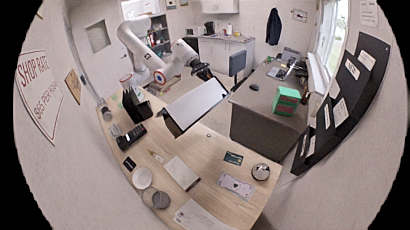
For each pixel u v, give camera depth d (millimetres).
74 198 73
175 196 410
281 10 1594
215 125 1832
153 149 578
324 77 754
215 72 3023
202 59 2954
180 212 358
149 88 2614
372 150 89
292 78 1348
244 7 1989
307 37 1605
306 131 637
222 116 1952
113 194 229
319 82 726
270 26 1901
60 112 187
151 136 639
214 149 570
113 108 844
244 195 400
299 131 796
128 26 471
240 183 439
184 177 467
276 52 2247
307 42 1666
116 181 323
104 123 722
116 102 902
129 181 441
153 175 476
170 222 324
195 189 434
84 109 499
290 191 521
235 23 2372
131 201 291
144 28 580
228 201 390
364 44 142
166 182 455
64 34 384
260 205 359
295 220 273
